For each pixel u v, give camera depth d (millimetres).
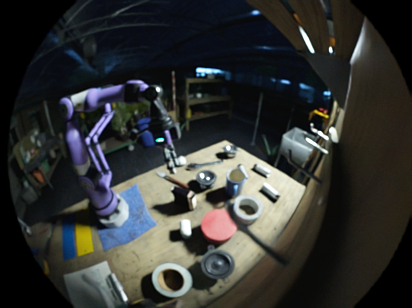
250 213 452
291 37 211
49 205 721
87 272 133
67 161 1809
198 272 263
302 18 98
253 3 104
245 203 484
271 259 197
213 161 728
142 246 307
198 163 708
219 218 370
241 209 469
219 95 3400
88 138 344
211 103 6340
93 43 821
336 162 149
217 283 234
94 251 220
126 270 216
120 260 238
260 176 633
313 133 3821
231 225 349
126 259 249
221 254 283
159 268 226
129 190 503
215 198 514
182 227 350
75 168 205
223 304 122
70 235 210
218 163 708
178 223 406
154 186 546
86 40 651
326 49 176
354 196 62
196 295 197
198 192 538
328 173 143
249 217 392
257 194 533
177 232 376
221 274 230
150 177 592
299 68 3838
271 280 66
